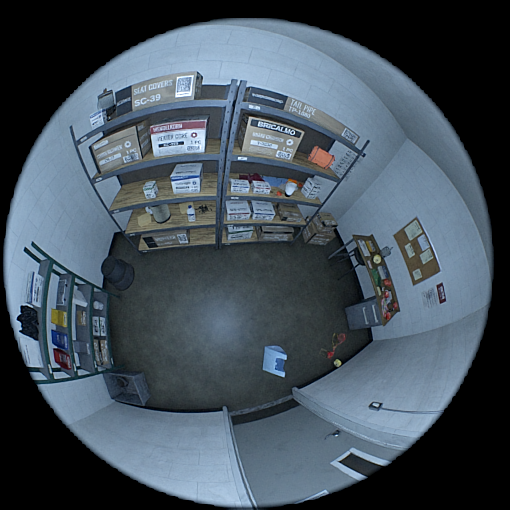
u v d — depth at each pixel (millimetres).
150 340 1328
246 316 1742
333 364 1611
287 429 690
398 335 1268
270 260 2167
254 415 1055
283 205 1825
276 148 869
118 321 1283
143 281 1617
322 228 2098
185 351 1391
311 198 1506
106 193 1045
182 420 762
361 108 532
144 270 1682
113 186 1025
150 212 1434
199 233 1956
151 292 1589
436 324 576
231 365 1432
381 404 357
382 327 1649
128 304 1428
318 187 1343
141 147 612
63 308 434
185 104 409
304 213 2367
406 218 1177
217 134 958
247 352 1542
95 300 1052
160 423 600
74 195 624
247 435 681
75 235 773
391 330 1440
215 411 1029
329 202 2136
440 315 541
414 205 971
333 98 546
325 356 1652
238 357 1494
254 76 435
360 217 2116
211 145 885
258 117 656
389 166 1171
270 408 1167
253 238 2105
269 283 2002
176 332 1466
